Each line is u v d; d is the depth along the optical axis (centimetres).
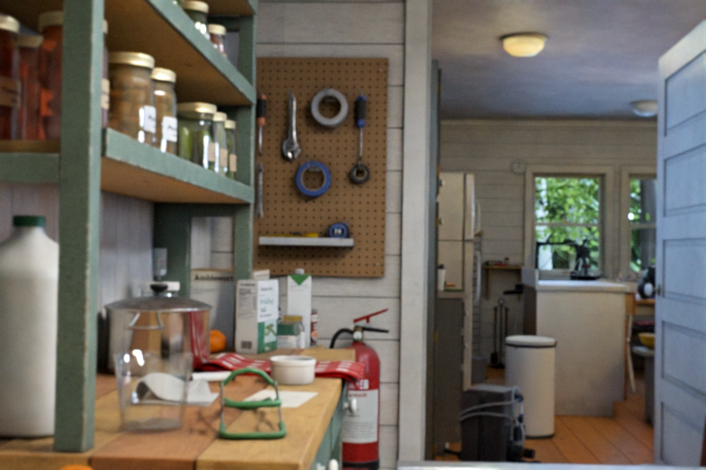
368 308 298.4
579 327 636.2
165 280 231.0
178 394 150.6
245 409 142.1
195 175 164.8
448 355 502.9
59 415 111.8
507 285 911.7
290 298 263.3
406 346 295.6
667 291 396.2
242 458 110.2
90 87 112.2
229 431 126.3
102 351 193.5
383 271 296.0
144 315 176.6
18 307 118.8
